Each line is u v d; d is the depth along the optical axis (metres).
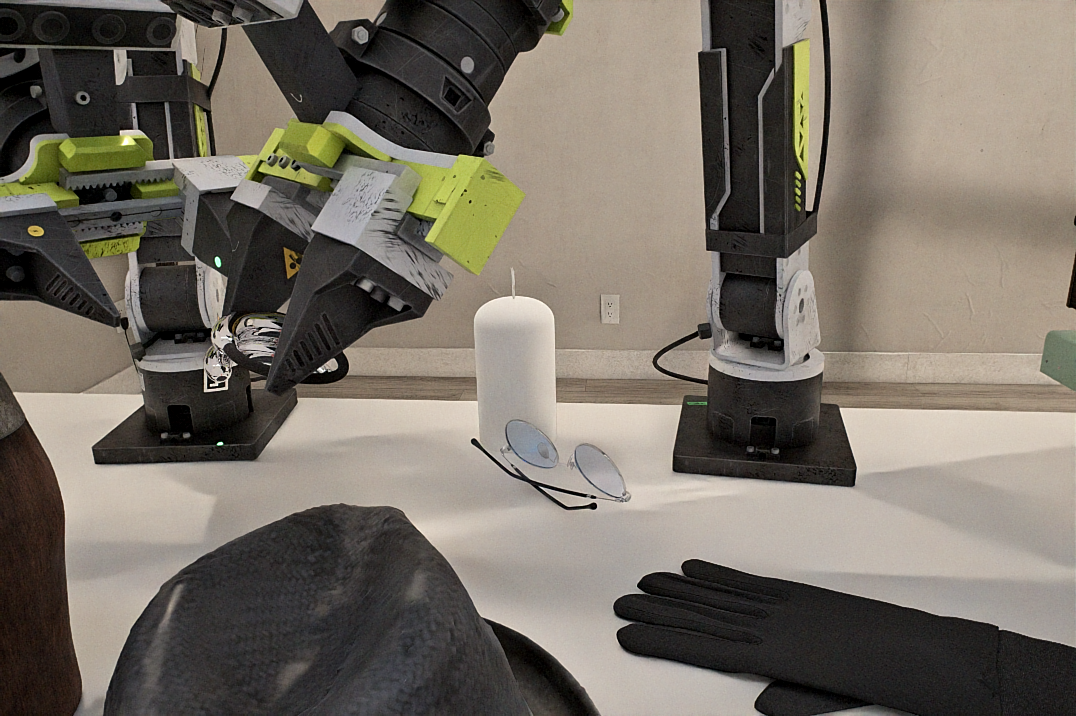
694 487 0.645
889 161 2.865
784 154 0.571
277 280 0.357
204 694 0.270
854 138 2.854
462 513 0.614
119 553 0.571
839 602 0.484
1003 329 3.001
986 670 0.426
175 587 0.310
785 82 0.550
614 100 2.899
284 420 0.796
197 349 0.728
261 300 0.355
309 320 0.296
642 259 3.063
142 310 0.690
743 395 0.665
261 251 0.349
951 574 0.523
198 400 0.724
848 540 0.564
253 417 0.767
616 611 0.487
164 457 0.710
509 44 0.334
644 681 0.435
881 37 2.747
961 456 0.686
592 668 0.446
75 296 0.350
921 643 0.445
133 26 0.385
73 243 0.354
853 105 2.821
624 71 2.866
